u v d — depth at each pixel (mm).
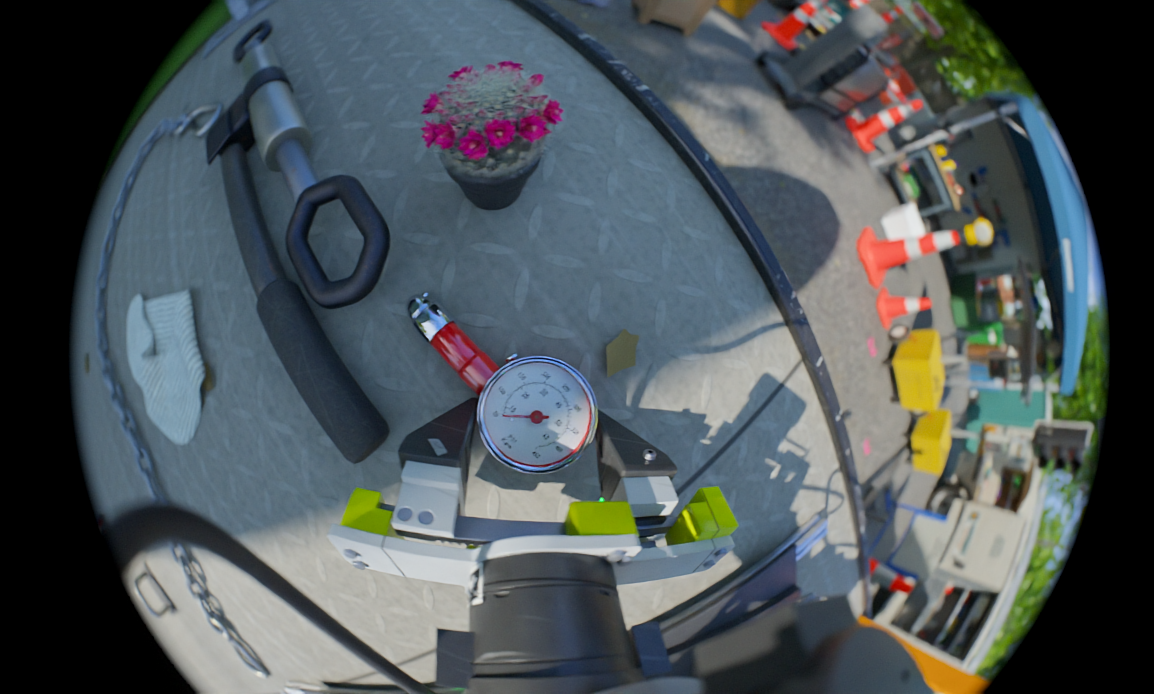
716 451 217
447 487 105
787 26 1519
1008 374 777
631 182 202
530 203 185
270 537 130
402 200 164
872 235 1738
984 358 1012
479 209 177
